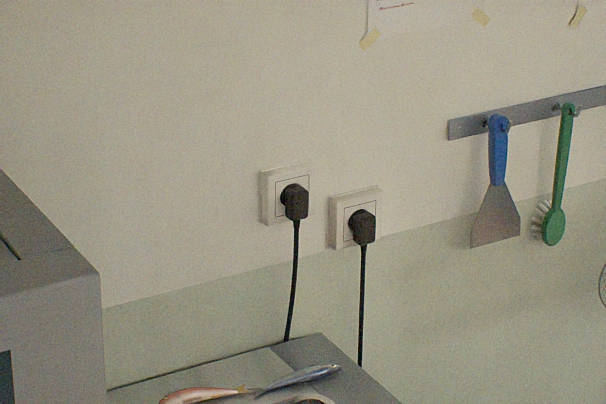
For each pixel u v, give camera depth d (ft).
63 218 7.320
